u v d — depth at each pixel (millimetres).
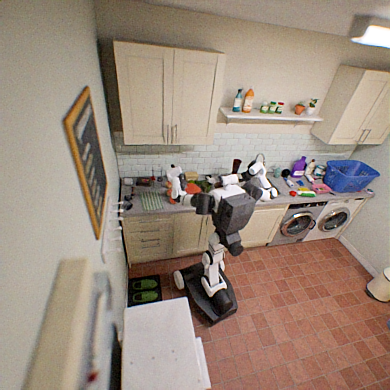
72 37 905
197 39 1762
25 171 468
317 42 1994
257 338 2094
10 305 388
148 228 2196
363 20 712
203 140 1983
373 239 2797
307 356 2020
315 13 832
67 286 562
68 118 725
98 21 1556
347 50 2105
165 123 1802
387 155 2576
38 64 567
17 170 438
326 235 3216
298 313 2332
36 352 448
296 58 2039
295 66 2083
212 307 2095
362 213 2918
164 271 2553
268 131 2471
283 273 2713
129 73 1527
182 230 2338
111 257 1496
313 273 2763
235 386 1789
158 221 2156
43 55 603
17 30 476
